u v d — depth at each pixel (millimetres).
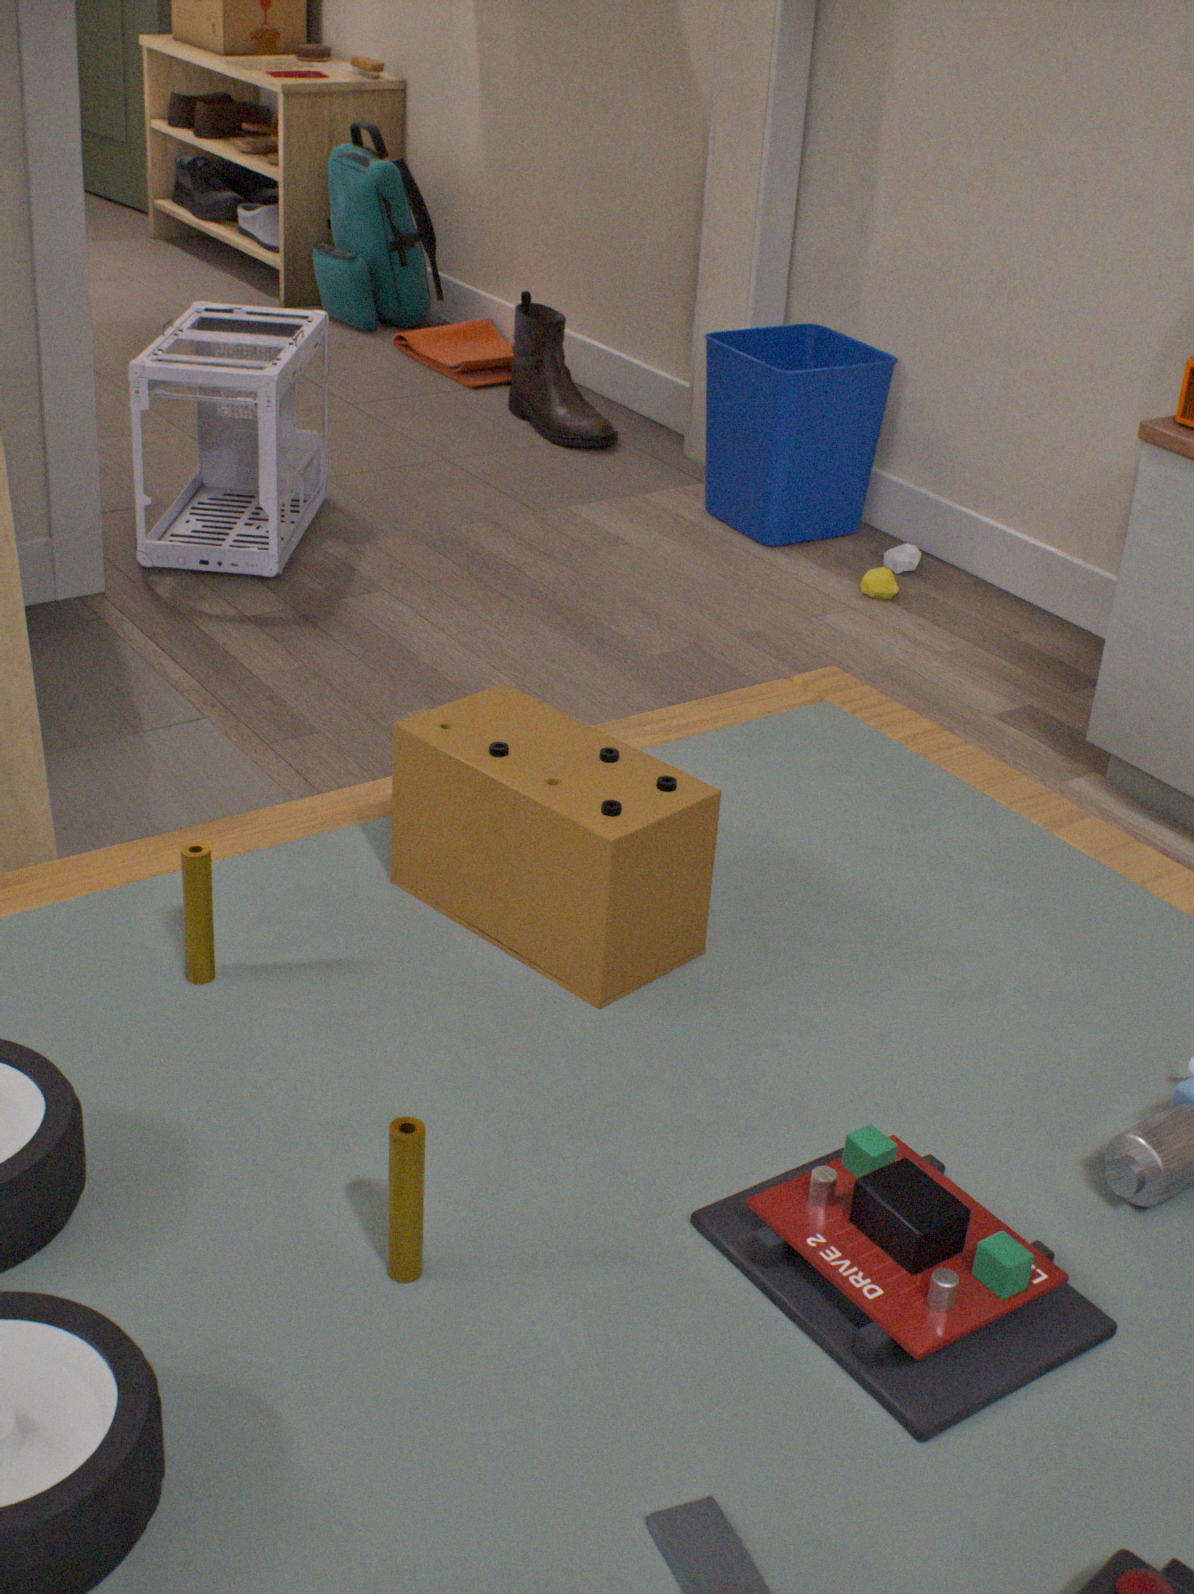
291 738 2289
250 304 4037
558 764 541
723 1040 520
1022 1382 411
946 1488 386
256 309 2880
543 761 542
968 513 2887
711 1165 473
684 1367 412
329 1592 355
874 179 2916
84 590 2619
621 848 509
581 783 532
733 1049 516
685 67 3223
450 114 3851
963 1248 430
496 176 3763
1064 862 618
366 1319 418
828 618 2721
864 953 563
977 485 2878
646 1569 364
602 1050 512
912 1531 376
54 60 2307
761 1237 434
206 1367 403
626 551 2902
